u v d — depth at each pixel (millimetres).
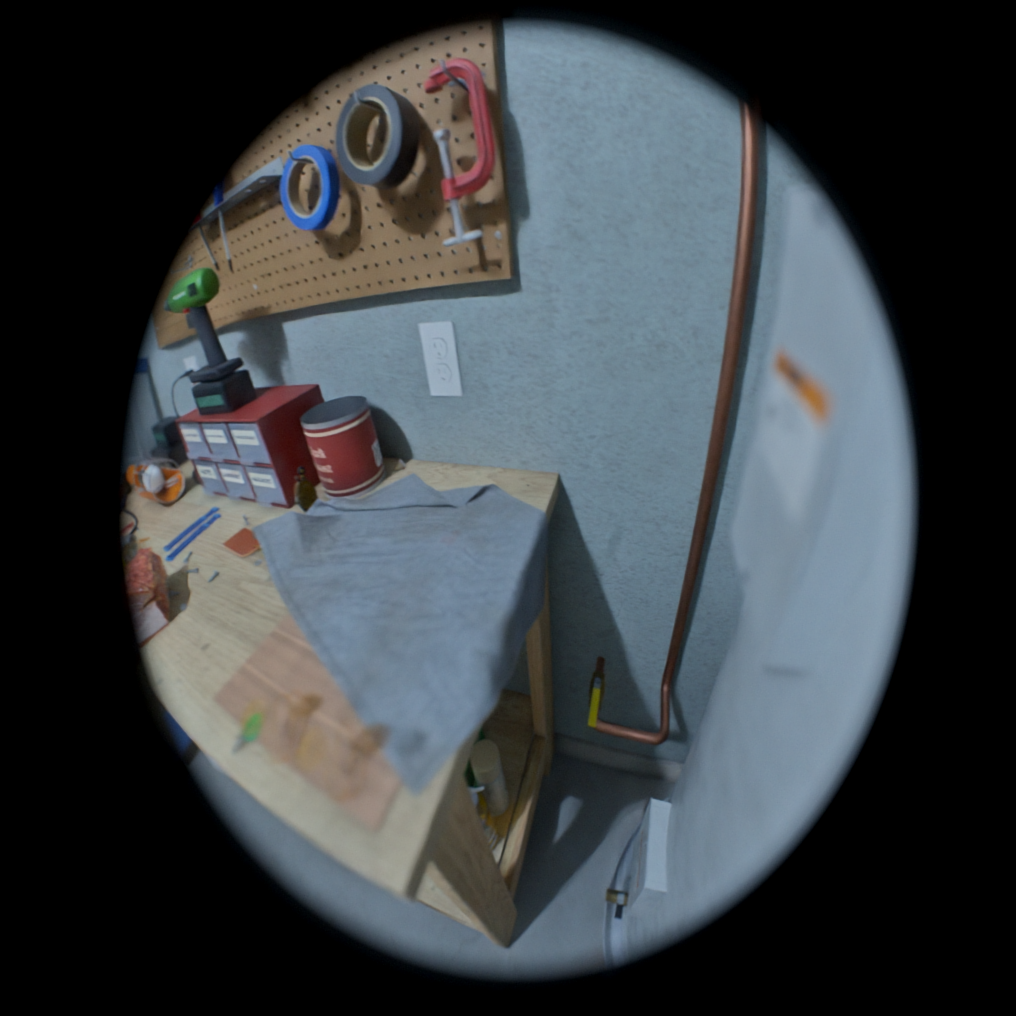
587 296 519
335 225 556
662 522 651
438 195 491
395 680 366
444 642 399
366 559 522
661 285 480
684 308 484
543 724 938
